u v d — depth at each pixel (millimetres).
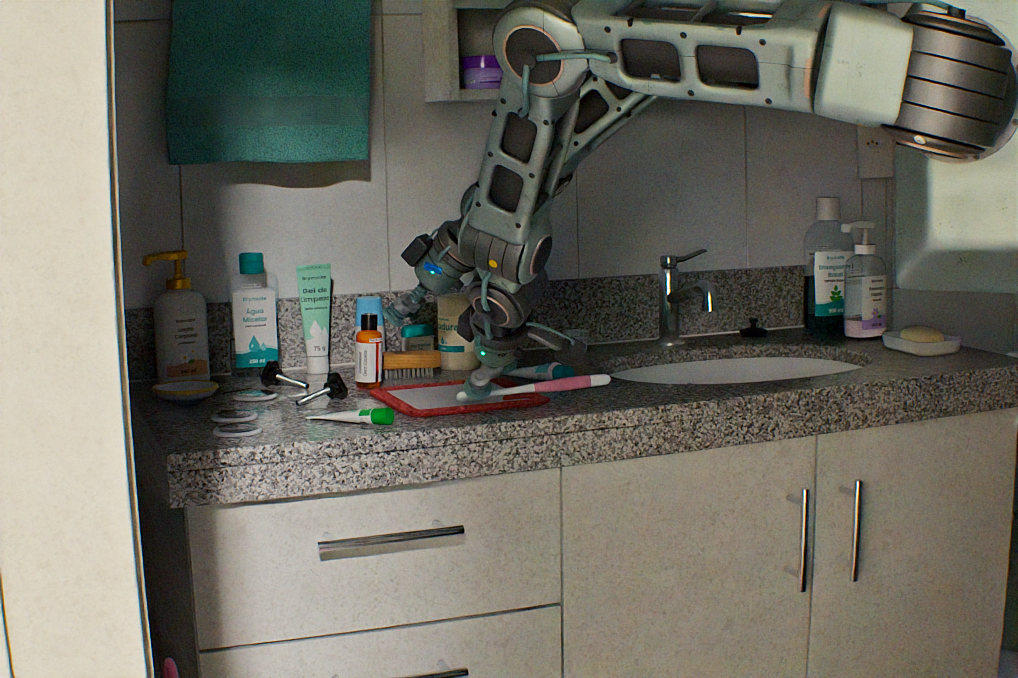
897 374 1790
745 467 1718
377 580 1576
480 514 1607
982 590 1886
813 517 1770
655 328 2165
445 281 1729
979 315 2410
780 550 1753
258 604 1533
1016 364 1830
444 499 1590
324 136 1886
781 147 2225
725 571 1729
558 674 1669
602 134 1672
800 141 2236
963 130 1025
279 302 1965
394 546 1577
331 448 1515
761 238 2233
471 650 1626
